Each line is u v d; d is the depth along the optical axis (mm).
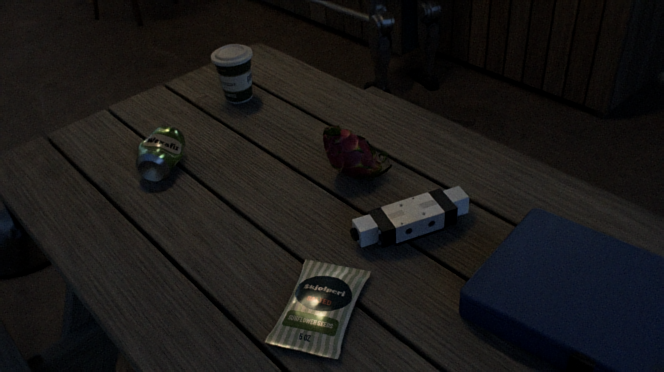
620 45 2298
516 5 2557
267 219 1070
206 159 1227
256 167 1191
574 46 2443
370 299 911
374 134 1243
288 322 869
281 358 844
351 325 877
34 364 1300
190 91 1448
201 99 1415
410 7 2991
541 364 801
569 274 848
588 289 825
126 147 1287
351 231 984
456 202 1003
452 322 865
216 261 1001
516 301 820
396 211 995
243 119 1331
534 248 892
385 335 858
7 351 1284
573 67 2490
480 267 873
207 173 1190
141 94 1458
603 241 890
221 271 983
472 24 2776
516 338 814
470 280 855
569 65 2500
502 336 831
